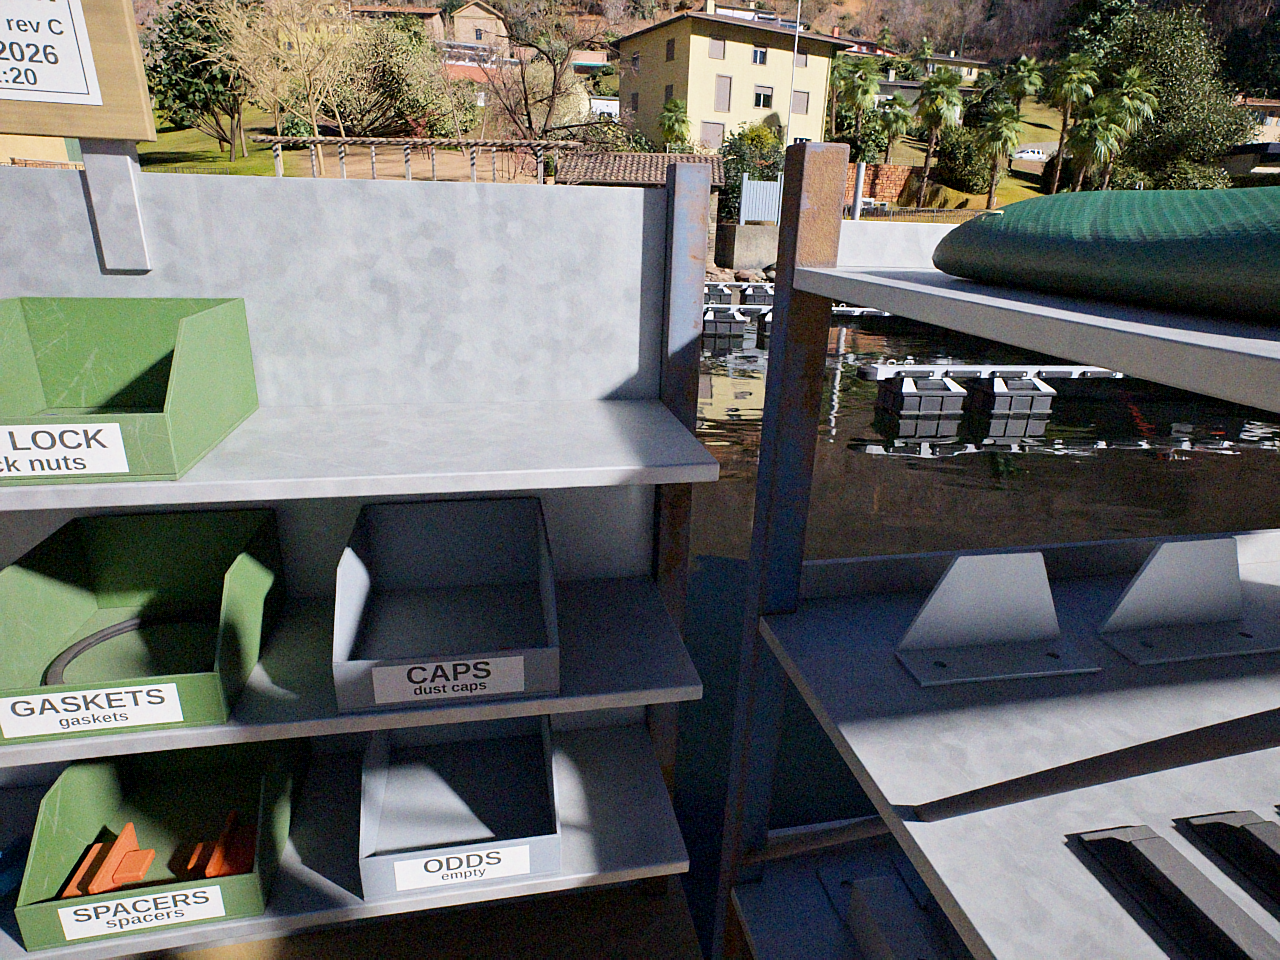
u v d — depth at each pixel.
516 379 0.619
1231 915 0.394
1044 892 0.424
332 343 0.582
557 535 0.675
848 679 0.619
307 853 0.597
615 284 0.608
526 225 0.580
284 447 0.490
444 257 0.576
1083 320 0.318
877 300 0.478
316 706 0.506
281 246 0.551
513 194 0.570
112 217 0.519
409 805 0.644
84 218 0.521
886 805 0.489
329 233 0.554
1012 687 0.613
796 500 0.678
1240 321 0.332
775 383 0.650
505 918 0.800
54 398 0.550
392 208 0.557
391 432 0.529
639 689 0.536
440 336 0.596
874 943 0.734
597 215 0.587
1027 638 0.672
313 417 0.562
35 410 0.536
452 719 0.512
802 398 0.645
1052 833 0.465
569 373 0.626
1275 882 0.431
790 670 0.645
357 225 0.556
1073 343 0.318
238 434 0.515
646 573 0.706
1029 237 0.439
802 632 0.688
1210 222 0.351
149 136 0.497
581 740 0.737
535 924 0.794
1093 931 0.402
